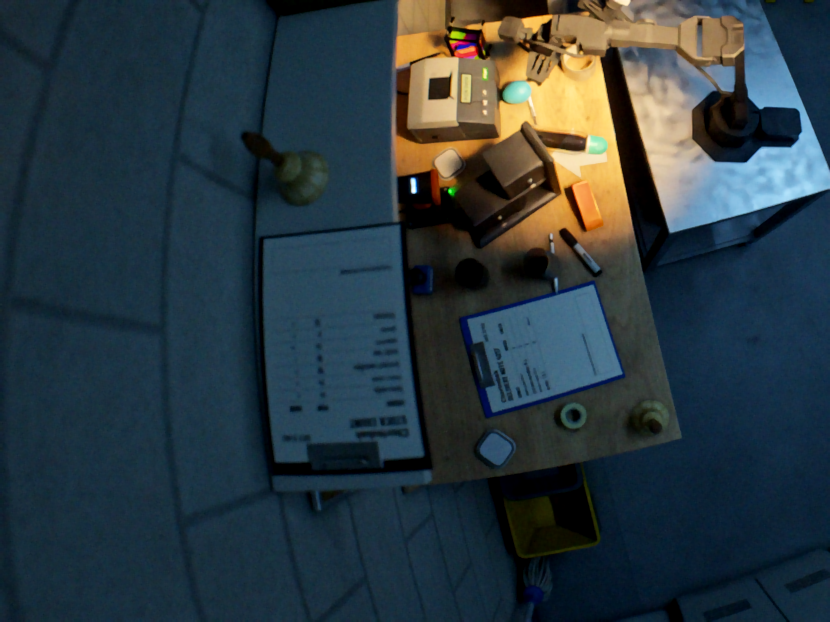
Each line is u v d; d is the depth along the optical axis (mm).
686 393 1821
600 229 1181
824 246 2185
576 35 973
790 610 1185
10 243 193
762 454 1751
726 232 1920
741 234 1926
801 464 1751
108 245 304
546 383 1000
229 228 516
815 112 2483
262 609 312
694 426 1767
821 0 2818
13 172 207
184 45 467
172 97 437
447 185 1157
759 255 2121
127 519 214
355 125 668
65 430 193
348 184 630
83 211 280
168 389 331
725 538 1579
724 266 2076
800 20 2724
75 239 264
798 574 1405
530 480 1437
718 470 1701
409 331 562
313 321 537
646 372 1052
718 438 1758
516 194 1058
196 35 493
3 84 204
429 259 1073
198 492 313
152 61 405
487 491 1349
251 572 328
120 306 300
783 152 1397
